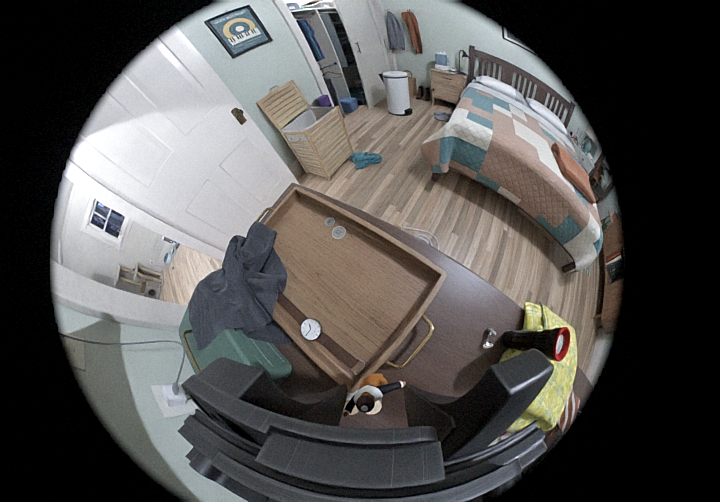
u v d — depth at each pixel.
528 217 0.800
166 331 0.257
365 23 0.578
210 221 1.037
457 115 0.632
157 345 0.202
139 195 0.490
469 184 1.080
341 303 0.248
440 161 0.881
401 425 0.164
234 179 1.004
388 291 0.233
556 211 0.419
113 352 0.080
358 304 0.240
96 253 0.791
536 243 0.744
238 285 0.272
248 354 0.192
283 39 0.481
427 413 0.050
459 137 0.705
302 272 0.283
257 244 0.311
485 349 0.165
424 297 0.213
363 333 0.225
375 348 0.213
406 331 0.188
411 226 1.134
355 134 1.646
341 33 0.805
